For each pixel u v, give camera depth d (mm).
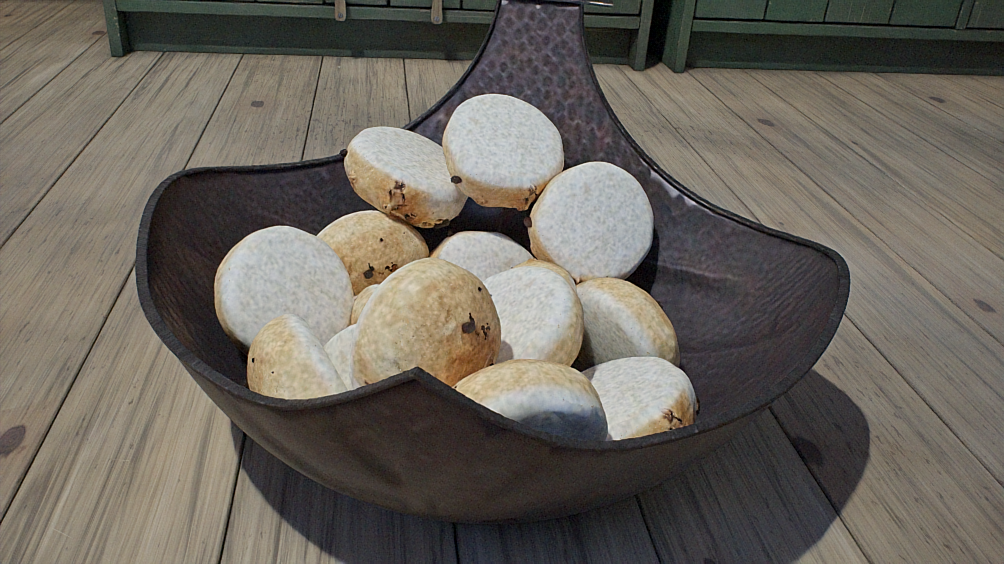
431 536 503
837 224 940
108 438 561
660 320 562
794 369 443
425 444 372
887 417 633
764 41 1499
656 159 1087
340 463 399
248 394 397
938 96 1436
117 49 1340
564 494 406
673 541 511
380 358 413
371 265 598
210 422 582
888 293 805
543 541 505
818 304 519
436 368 421
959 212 992
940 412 643
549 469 384
